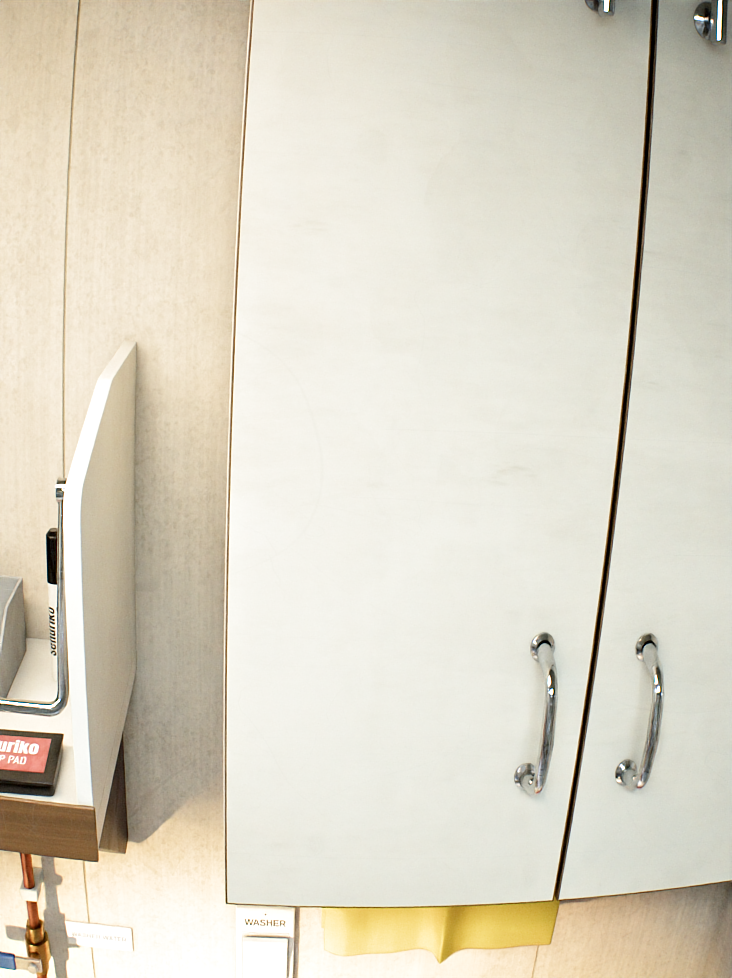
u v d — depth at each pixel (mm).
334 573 719
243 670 730
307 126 640
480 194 664
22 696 910
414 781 770
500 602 740
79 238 924
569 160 664
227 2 884
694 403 719
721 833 825
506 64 643
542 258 680
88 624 723
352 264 666
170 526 1007
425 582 729
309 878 782
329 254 663
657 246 686
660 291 695
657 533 742
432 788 773
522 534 729
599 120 659
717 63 656
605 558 742
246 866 773
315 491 702
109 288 940
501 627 745
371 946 1060
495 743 770
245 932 1129
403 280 673
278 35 622
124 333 953
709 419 724
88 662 724
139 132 906
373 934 1058
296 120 638
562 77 649
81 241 925
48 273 928
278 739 747
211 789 1087
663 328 702
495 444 709
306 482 700
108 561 822
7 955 1042
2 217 908
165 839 1098
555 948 1204
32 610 1012
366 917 1051
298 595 720
